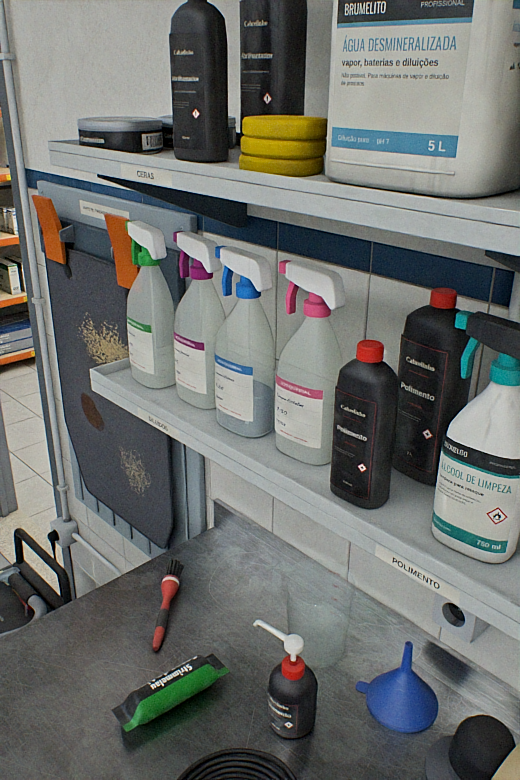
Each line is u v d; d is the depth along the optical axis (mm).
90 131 953
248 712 1101
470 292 932
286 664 1036
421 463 888
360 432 809
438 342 819
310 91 1034
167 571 1364
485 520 734
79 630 1259
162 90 1285
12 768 1009
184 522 1620
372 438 803
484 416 703
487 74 599
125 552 1976
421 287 990
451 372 826
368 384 782
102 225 1529
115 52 1357
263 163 773
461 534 759
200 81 847
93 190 1558
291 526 1369
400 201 604
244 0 890
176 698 1086
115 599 1334
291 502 885
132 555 1947
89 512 2085
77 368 1745
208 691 1137
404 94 641
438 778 969
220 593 1351
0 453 3007
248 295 939
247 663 1192
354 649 1223
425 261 970
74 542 2187
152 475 1613
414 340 844
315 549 1334
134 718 1054
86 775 1000
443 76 612
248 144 778
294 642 1018
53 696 1126
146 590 1357
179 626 1270
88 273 1569
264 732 1068
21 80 1657
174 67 865
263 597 1342
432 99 624
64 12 1446
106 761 1021
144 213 1398
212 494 1550
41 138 1665
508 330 672
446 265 948
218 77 854
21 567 2082
